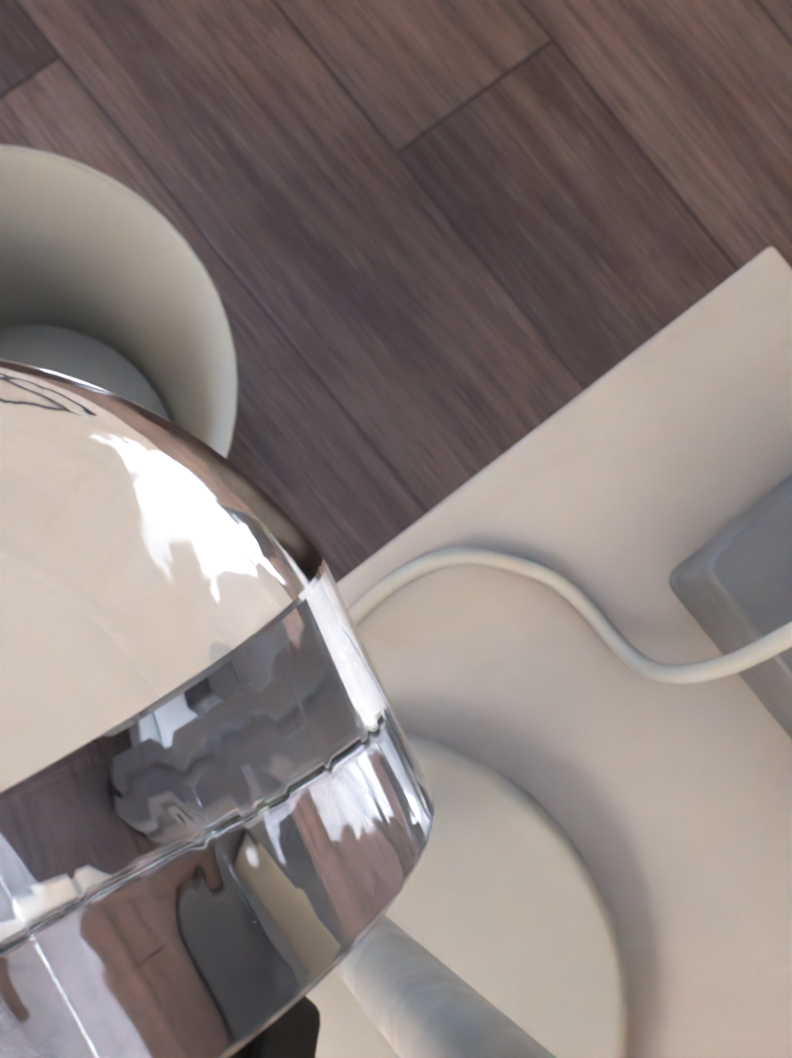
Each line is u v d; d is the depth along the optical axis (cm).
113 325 115.7
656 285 127.8
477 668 46.5
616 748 46.8
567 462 47.5
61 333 120.7
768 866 47.0
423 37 127.5
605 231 127.8
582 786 46.5
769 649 39.0
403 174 126.0
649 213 128.4
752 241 129.3
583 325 126.6
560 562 47.2
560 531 47.3
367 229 125.2
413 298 125.0
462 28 128.0
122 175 123.0
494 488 47.1
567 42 129.1
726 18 131.2
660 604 47.4
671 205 128.7
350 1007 42.8
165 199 123.3
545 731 46.5
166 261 96.9
